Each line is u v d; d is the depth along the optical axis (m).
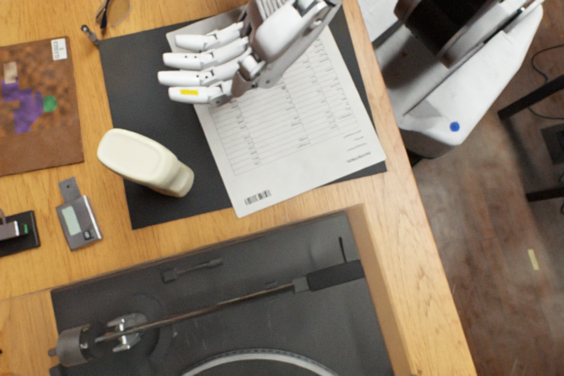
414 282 0.459
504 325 1.286
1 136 0.474
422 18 0.795
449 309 0.455
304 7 0.217
